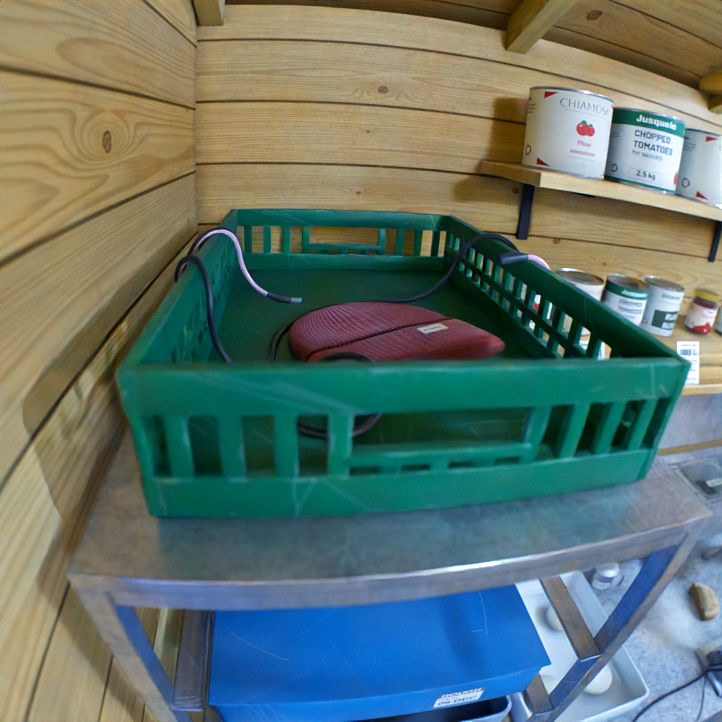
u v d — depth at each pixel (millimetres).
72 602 299
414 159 875
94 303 390
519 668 470
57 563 287
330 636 513
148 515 305
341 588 276
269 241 805
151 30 464
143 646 308
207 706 473
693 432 1350
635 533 305
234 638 498
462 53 786
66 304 332
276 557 284
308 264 831
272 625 521
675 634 923
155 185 569
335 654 490
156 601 268
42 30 233
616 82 833
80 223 349
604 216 974
